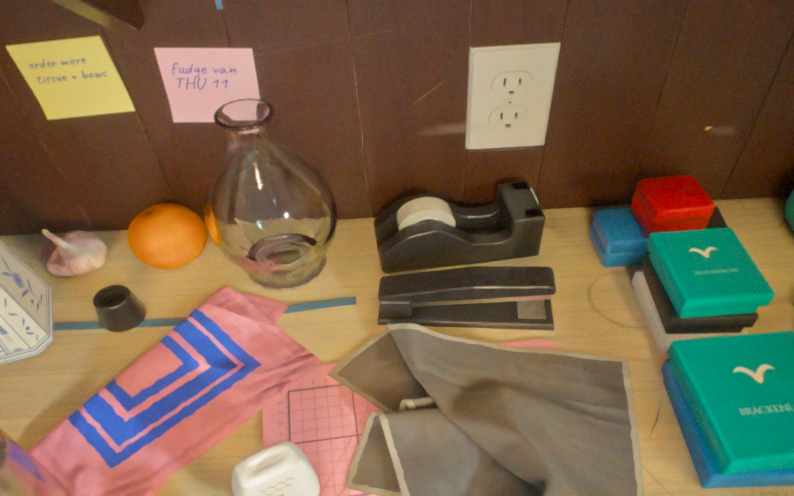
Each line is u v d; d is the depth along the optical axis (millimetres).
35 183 650
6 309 534
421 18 525
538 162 644
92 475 495
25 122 593
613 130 616
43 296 601
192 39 535
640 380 535
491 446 470
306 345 578
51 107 579
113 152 622
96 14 450
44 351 588
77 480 493
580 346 563
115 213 684
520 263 639
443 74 565
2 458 397
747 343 485
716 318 510
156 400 538
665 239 536
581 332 574
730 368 470
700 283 500
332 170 645
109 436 518
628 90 583
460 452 480
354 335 584
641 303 577
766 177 667
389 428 488
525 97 585
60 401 549
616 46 549
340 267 647
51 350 589
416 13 522
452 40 541
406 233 600
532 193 621
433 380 516
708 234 538
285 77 564
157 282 645
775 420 438
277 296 623
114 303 607
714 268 510
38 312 576
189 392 546
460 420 482
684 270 510
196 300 624
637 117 606
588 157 641
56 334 602
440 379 520
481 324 577
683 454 487
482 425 472
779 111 604
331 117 597
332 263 652
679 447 491
